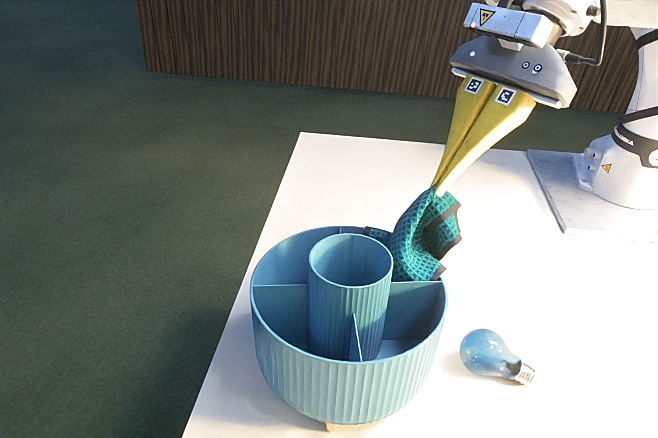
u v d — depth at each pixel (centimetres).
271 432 54.6
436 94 424.7
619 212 92.8
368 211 92.1
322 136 118.4
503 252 83.3
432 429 55.6
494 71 52.9
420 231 61.0
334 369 46.1
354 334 49.7
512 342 66.8
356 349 48.4
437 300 57.0
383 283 50.2
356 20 398.4
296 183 99.6
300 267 65.0
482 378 61.7
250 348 64.2
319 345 55.6
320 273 57.6
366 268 58.1
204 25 418.6
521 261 81.5
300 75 432.3
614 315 71.9
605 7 46.6
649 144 87.9
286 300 55.2
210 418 55.7
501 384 61.1
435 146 116.3
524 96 50.8
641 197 93.0
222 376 60.4
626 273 80.0
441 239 57.8
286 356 48.1
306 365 47.0
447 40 397.3
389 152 112.7
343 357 55.0
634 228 88.5
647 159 89.3
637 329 69.7
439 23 390.6
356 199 95.4
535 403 59.0
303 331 58.5
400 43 404.0
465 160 54.6
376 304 51.3
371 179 102.1
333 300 50.2
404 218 56.8
